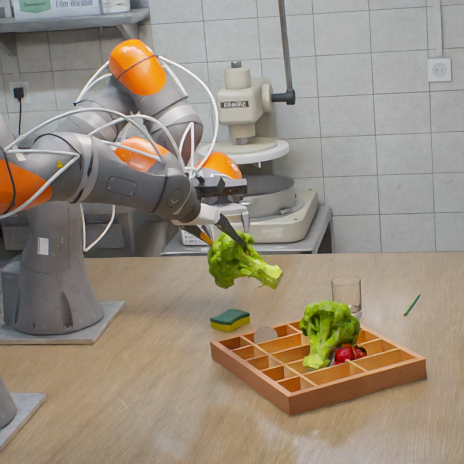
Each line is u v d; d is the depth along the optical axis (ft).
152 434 7.938
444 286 10.397
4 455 7.811
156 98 9.924
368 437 7.626
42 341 9.797
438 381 8.401
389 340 8.855
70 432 8.077
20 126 14.807
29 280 9.894
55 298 9.858
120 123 10.100
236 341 9.202
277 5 13.769
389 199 14.179
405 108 13.831
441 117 13.781
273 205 13.014
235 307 10.312
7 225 12.795
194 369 8.999
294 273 11.116
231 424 7.988
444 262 11.064
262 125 13.859
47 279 9.837
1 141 6.800
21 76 14.615
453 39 13.501
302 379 8.308
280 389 8.132
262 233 12.835
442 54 13.573
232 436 7.806
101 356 9.427
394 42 13.637
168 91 9.963
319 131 14.104
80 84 14.500
